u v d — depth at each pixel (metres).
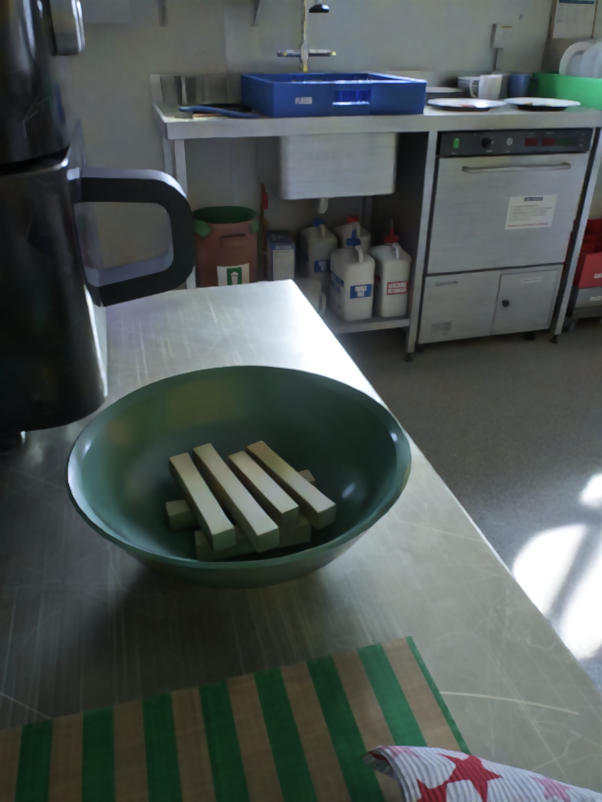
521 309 2.495
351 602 0.284
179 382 0.349
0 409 0.343
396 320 2.361
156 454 0.335
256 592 0.288
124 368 0.479
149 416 0.337
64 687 0.245
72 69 2.185
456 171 2.126
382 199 2.596
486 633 0.269
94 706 0.238
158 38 2.208
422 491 0.352
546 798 0.191
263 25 2.276
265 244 2.642
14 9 0.282
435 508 0.340
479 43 2.512
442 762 0.197
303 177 2.044
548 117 2.070
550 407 2.163
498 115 2.021
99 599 0.284
